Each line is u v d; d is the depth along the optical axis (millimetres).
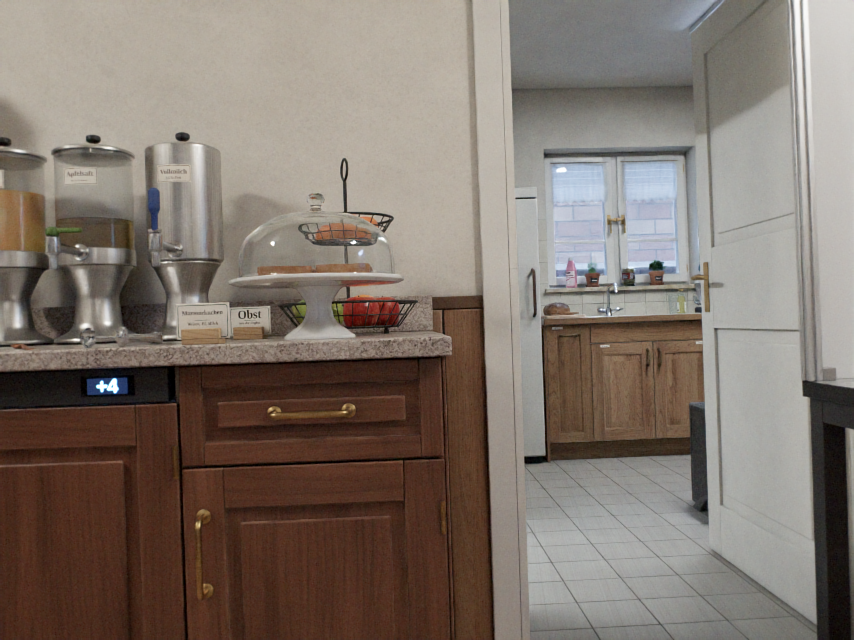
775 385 2369
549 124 5392
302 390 1151
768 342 2418
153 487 1133
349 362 1147
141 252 1766
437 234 1796
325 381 1145
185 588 1146
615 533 3182
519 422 1785
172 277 1562
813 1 1591
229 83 1777
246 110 1778
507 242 1787
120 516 1132
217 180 1603
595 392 4795
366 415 1149
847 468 2028
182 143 1544
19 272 1558
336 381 1146
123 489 1134
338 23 1789
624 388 4804
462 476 1788
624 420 4803
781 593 2357
